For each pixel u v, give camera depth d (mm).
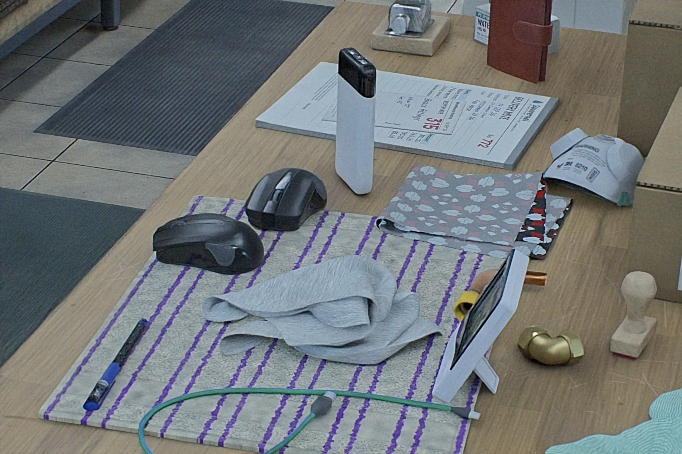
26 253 3453
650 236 1583
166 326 1522
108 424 1377
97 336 1505
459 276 1627
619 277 1645
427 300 1582
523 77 2110
